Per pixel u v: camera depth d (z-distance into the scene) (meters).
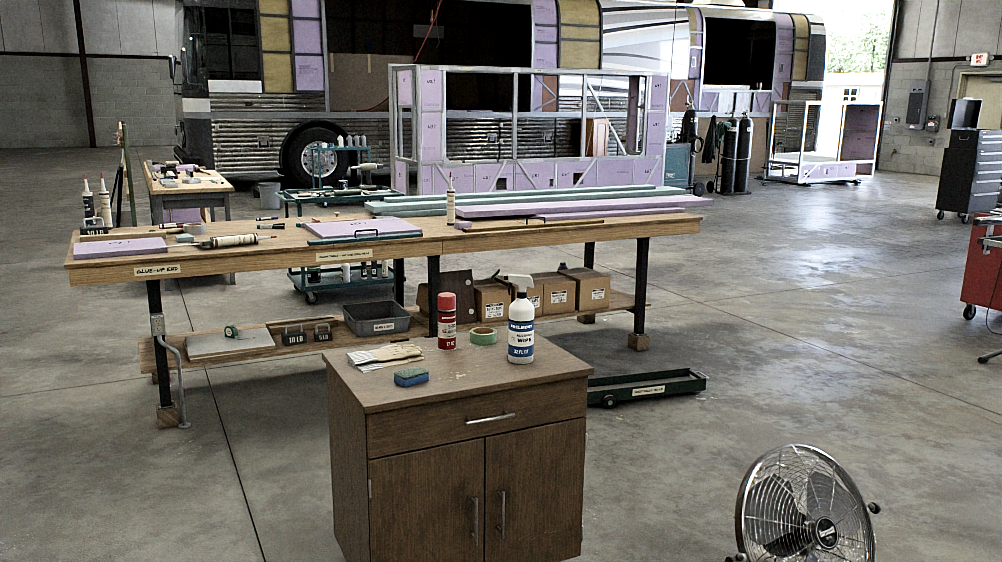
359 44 15.055
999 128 15.318
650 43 15.084
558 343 5.283
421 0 14.854
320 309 6.015
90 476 3.404
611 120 15.086
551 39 14.152
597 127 14.416
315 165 12.809
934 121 16.406
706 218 10.626
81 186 13.067
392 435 2.281
